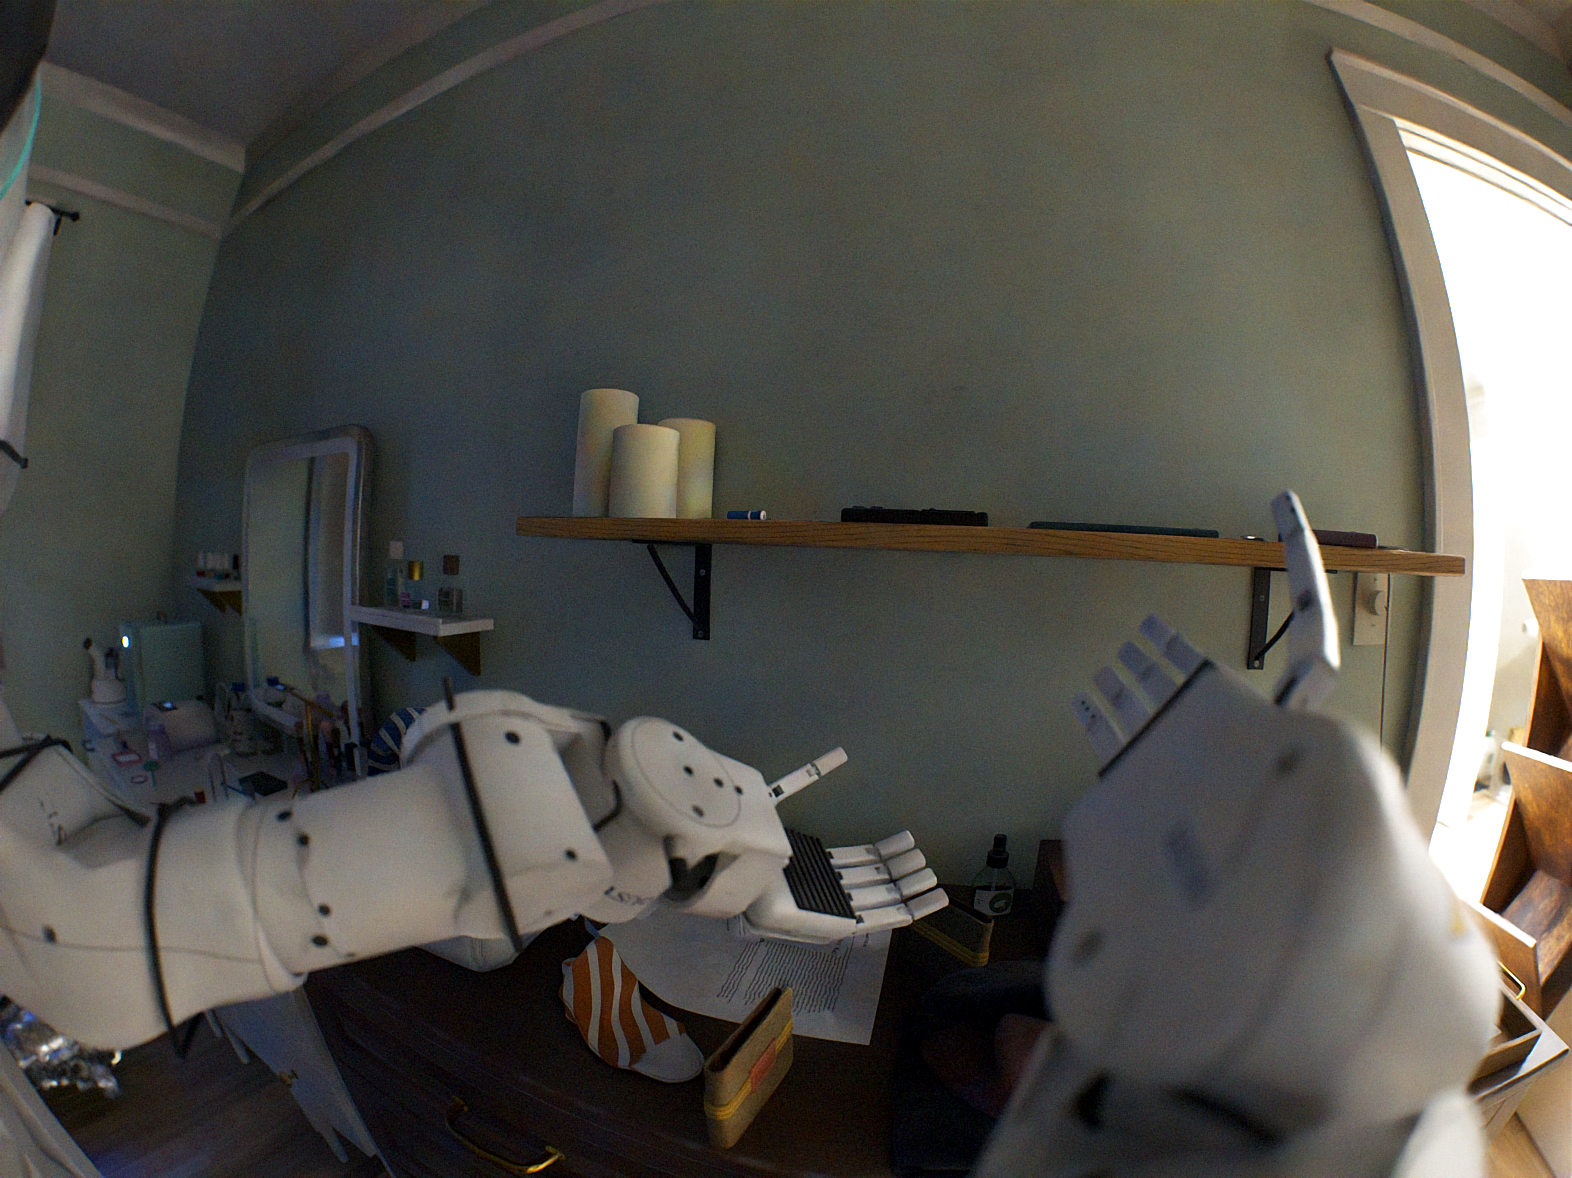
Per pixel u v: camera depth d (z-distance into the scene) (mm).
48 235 103
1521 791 590
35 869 74
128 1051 490
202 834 146
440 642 846
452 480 952
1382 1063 51
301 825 179
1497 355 2037
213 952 128
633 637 861
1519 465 2194
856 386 778
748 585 816
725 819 298
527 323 912
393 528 996
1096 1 665
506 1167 322
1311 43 562
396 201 1027
